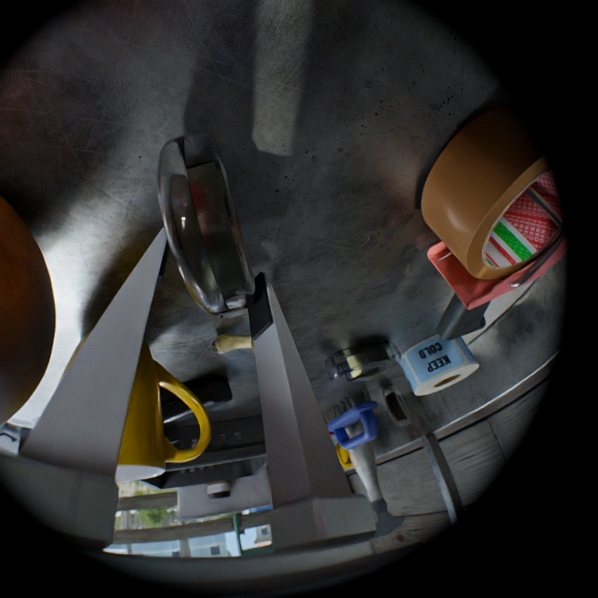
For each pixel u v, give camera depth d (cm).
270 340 10.9
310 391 9.5
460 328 25.4
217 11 9.6
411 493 75.6
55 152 12.3
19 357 9.7
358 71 12.0
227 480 72.7
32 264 11.0
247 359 32.2
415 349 38.7
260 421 49.8
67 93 10.6
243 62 11.1
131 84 11.0
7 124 10.8
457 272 20.8
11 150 11.7
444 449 63.2
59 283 18.5
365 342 34.7
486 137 13.2
